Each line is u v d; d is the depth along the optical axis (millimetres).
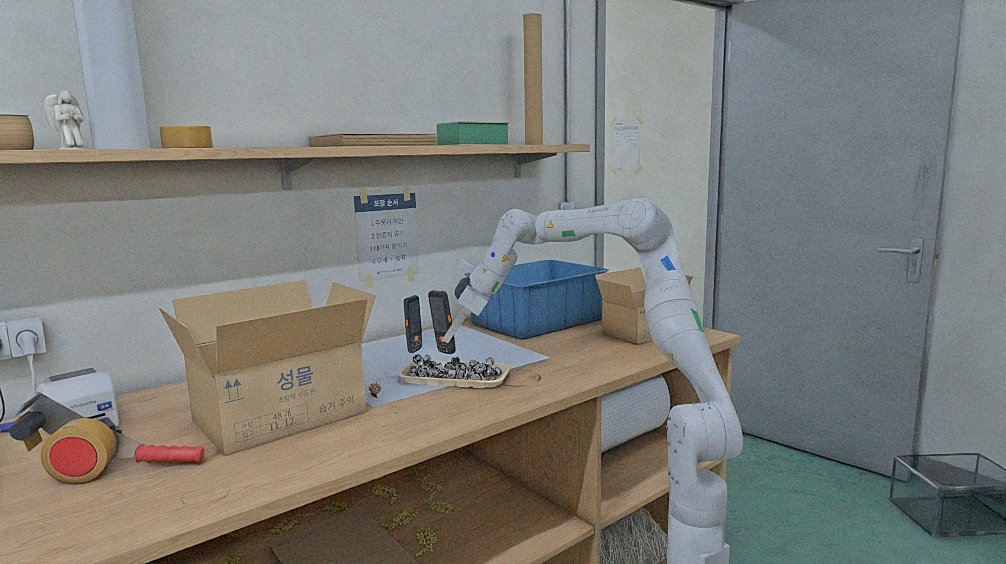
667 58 3443
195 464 1157
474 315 2058
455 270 2116
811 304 2825
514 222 1398
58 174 1398
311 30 1706
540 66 2050
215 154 1375
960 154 2458
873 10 2483
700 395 1069
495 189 2176
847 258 2689
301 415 1277
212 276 1632
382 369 1652
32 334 1360
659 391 2020
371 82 1835
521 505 1706
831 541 2278
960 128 2446
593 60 2386
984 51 2354
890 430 2670
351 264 1874
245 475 1112
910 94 2437
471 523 1628
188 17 1516
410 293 2017
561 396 1444
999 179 2372
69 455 1081
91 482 1099
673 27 3386
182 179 1557
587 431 1574
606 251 3992
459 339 1907
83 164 1425
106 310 1493
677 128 3455
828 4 2593
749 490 2633
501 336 1932
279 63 1665
